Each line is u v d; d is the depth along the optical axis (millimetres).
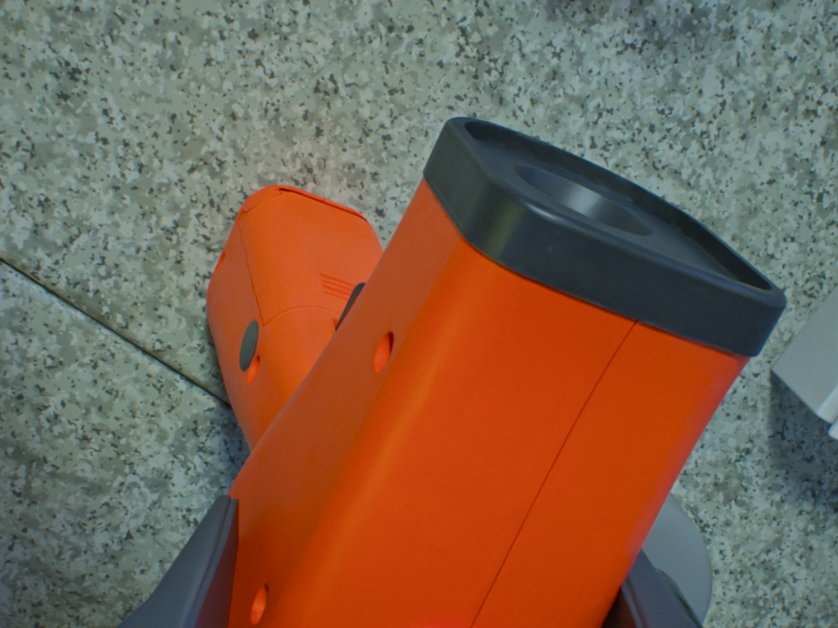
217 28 285
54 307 302
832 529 374
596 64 306
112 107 287
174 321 309
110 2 278
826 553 377
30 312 301
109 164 292
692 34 308
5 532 322
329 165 302
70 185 292
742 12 308
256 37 287
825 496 369
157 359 315
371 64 295
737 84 315
